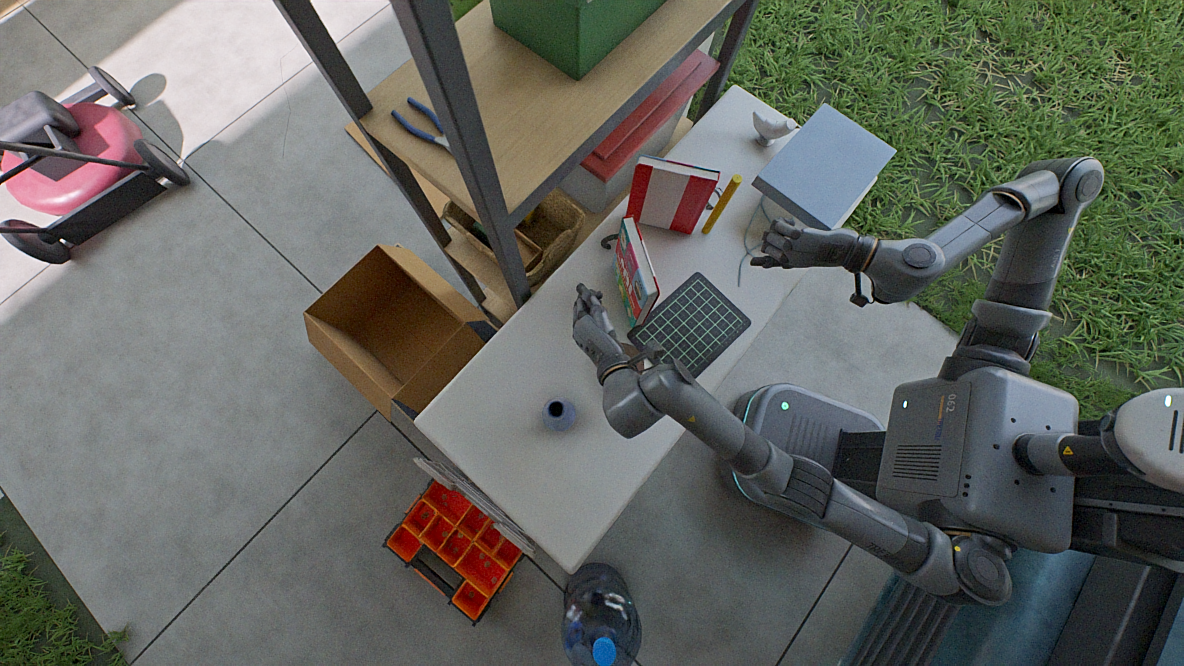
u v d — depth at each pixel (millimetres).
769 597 1425
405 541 1461
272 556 1452
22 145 1138
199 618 1398
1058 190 655
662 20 744
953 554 634
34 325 1677
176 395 1603
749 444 619
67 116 1685
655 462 838
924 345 1671
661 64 716
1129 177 1843
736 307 924
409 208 1830
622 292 898
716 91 1076
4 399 1594
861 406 1603
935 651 955
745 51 2061
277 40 2091
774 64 2014
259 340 1664
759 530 1483
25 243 1578
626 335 909
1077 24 2117
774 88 1976
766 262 727
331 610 1408
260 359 1643
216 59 2057
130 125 1796
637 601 1420
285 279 1736
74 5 2159
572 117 685
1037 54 2031
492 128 678
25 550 1450
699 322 915
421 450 1553
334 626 1395
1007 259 733
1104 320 1644
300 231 1797
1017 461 648
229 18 2132
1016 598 899
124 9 2150
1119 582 826
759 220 987
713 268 953
